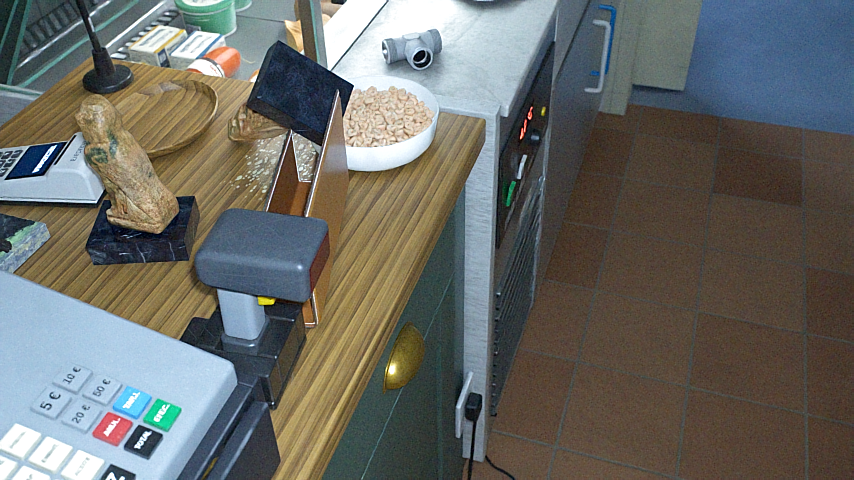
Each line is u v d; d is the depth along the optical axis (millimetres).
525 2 1364
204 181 1017
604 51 1987
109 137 833
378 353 832
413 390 1067
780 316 2049
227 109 1140
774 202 2382
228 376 625
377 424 933
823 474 1715
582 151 2321
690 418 1827
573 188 2456
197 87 1161
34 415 570
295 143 1074
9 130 1113
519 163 1355
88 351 612
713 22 3217
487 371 1469
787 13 3255
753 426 1807
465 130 1086
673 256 2222
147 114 1124
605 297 2113
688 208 2372
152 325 836
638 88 2869
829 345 1975
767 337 1998
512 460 1757
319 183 799
